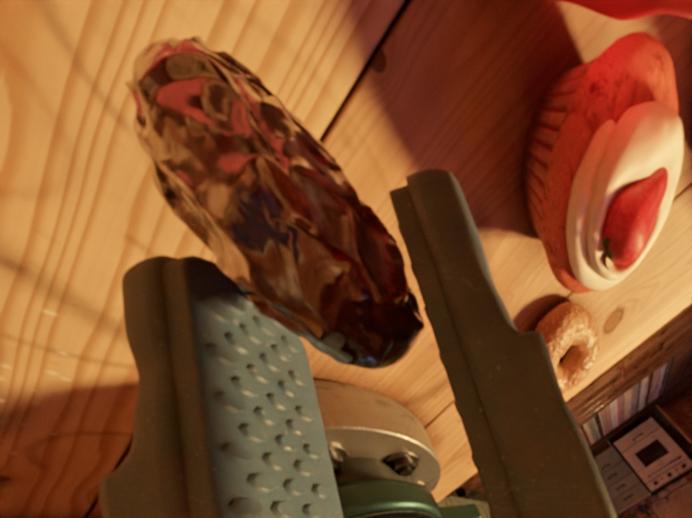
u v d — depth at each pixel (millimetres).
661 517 2912
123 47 63
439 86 88
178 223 86
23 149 66
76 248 81
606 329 238
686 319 1535
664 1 53
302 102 79
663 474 2490
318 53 74
